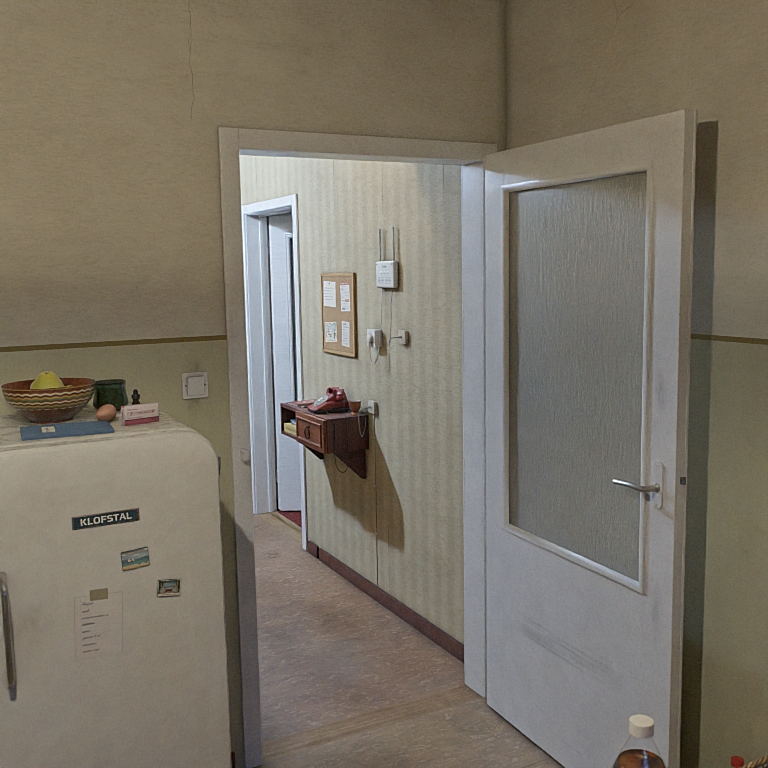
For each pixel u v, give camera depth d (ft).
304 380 16.339
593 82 8.881
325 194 14.879
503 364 9.832
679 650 7.812
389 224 12.943
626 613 8.274
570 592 9.041
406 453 13.008
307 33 8.973
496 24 10.026
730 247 7.536
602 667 8.655
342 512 15.244
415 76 9.607
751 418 7.476
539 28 9.570
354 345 14.205
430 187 11.837
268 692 11.185
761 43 7.112
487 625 10.587
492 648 10.520
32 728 6.419
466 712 10.591
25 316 7.986
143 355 8.526
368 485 14.242
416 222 12.239
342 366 14.791
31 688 6.386
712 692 8.091
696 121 7.235
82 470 6.403
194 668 6.963
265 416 19.244
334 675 11.620
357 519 14.717
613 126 7.957
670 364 7.522
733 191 7.465
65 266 8.104
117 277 8.334
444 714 10.553
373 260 13.487
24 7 7.721
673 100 7.974
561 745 9.378
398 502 13.353
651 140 7.538
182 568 6.831
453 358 11.645
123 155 8.245
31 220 7.927
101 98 8.100
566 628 9.147
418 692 11.112
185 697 6.953
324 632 13.003
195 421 8.839
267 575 15.479
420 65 9.622
